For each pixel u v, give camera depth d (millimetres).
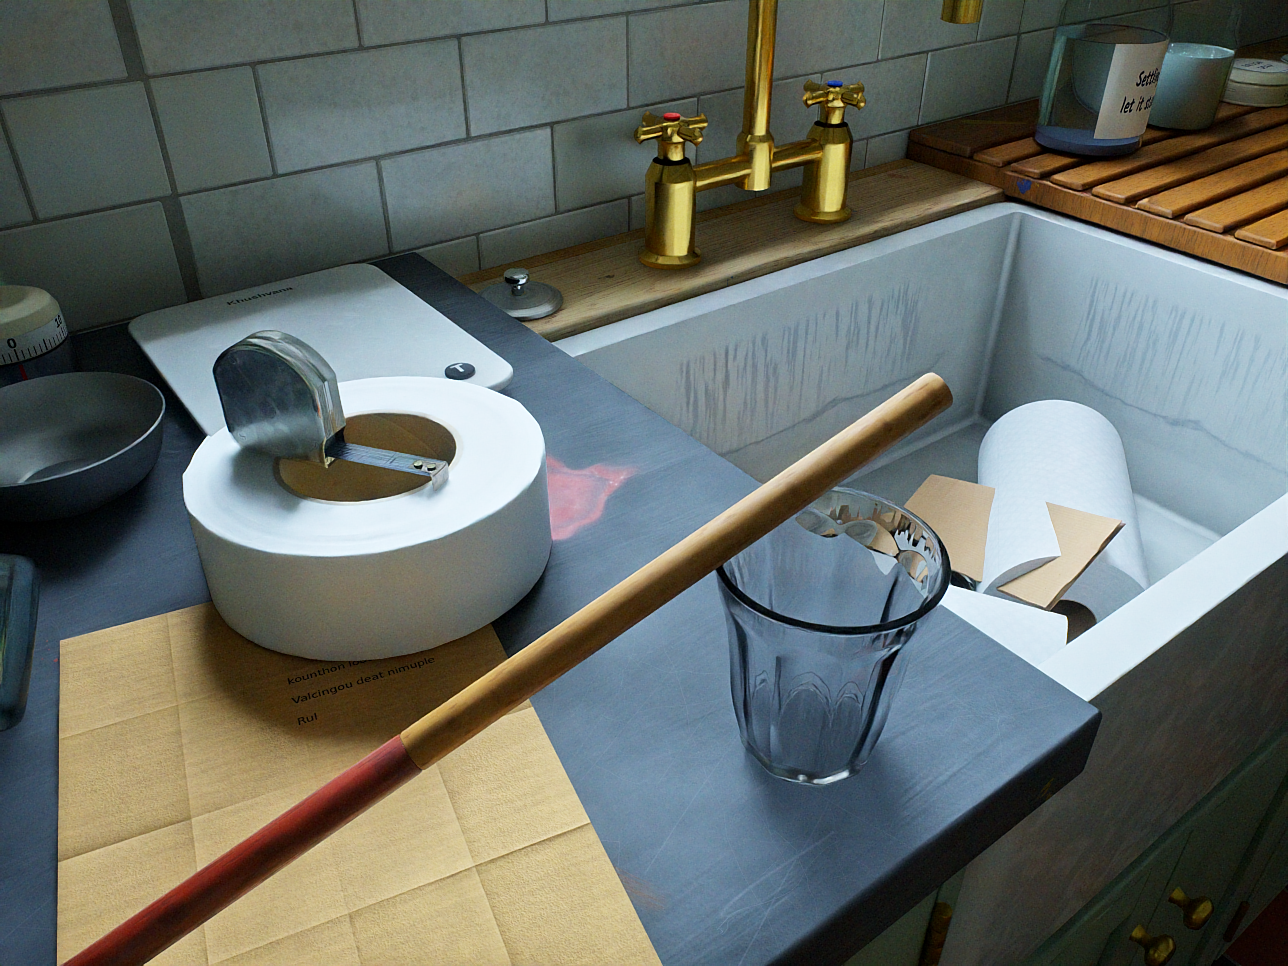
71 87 624
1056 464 826
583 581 474
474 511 419
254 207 720
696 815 366
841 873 347
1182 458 950
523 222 860
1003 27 1112
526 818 361
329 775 377
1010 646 663
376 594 405
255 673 420
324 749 387
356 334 644
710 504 524
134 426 556
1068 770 412
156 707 404
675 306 818
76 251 664
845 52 989
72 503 487
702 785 377
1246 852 989
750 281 859
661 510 520
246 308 676
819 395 943
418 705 405
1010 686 419
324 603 406
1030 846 522
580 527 508
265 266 743
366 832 356
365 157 753
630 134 882
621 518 514
